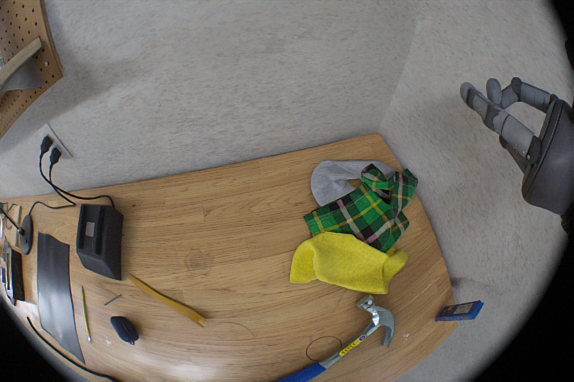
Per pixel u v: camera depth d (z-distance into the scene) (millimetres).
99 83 200
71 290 132
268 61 270
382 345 129
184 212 326
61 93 168
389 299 200
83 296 139
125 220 299
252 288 242
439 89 252
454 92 216
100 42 158
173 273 246
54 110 177
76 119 217
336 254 259
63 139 226
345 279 233
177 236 294
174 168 390
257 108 332
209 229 308
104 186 369
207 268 260
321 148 424
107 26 148
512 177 94
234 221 320
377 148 421
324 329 183
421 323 135
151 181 366
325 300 222
